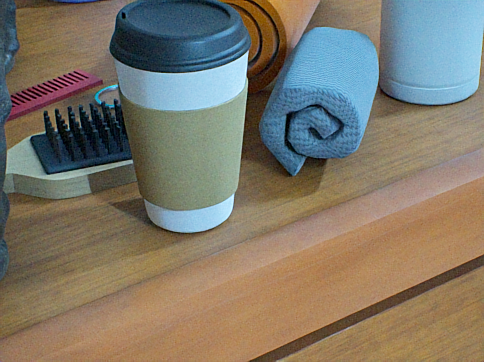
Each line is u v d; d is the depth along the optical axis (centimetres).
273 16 69.6
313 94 61.0
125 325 50.0
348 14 83.9
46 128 65.0
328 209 57.5
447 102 70.7
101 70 76.5
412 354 64.6
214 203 57.9
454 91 70.5
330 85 61.1
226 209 59.2
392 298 62.7
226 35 53.9
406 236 58.2
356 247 56.4
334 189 62.5
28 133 69.0
